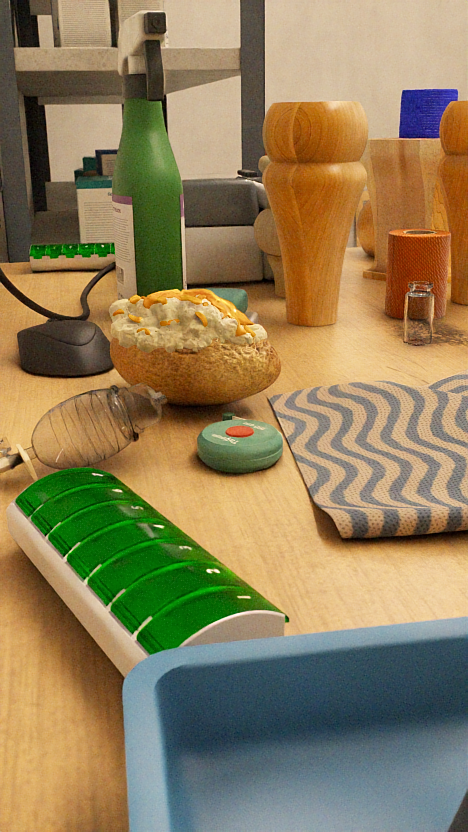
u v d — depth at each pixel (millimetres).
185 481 427
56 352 604
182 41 3995
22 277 993
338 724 238
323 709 236
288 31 4073
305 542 363
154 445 474
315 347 671
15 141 1143
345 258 1091
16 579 337
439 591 324
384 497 399
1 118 1130
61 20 1185
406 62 4232
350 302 832
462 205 771
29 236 1188
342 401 510
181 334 498
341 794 221
